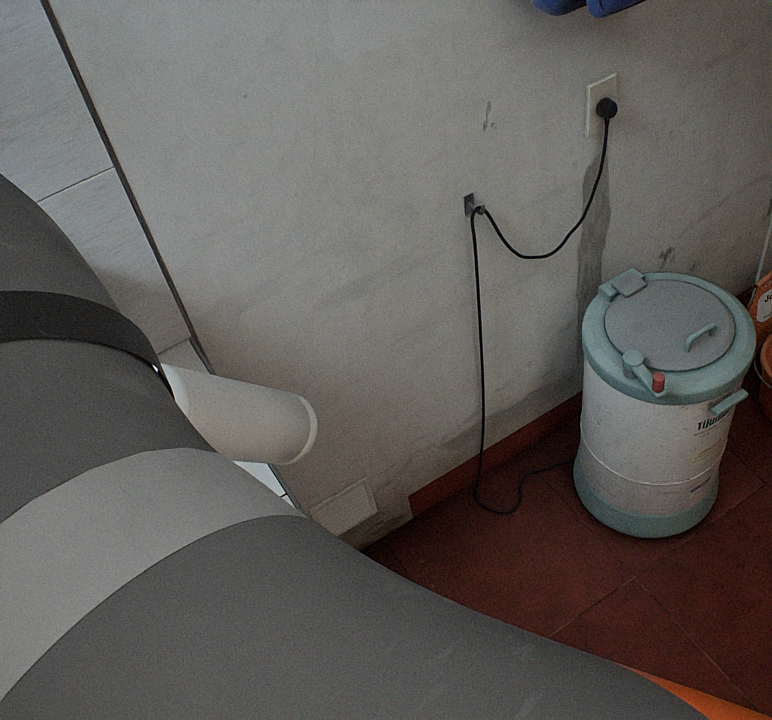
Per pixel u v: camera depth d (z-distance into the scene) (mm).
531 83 1499
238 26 1146
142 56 1100
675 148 1842
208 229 1328
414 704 167
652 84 1671
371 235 1523
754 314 2273
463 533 2174
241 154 1275
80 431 206
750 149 2002
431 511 2231
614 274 2021
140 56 1099
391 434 1938
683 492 1939
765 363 2157
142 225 1258
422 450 2048
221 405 670
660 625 1938
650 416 1728
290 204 1383
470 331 1856
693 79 1729
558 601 2014
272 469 1233
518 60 1449
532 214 1723
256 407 718
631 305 1779
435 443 2060
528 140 1584
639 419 1750
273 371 1605
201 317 1430
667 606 1965
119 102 1123
